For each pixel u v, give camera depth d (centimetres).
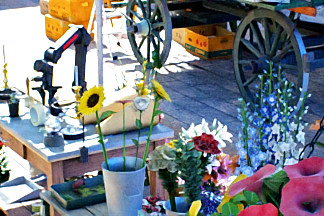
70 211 355.1
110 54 913.8
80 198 356.9
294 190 66.3
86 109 313.4
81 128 422.6
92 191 370.3
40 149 402.3
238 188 71.9
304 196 66.2
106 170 325.9
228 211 81.6
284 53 687.2
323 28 773.7
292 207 65.2
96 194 371.1
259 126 239.7
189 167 266.8
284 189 66.6
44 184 512.0
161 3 835.7
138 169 338.3
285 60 709.2
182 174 266.8
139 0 875.7
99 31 534.7
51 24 1003.0
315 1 633.1
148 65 877.8
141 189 330.9
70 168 408.1
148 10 863.6
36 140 414.1
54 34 1000.3
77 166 409.8
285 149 239.5
